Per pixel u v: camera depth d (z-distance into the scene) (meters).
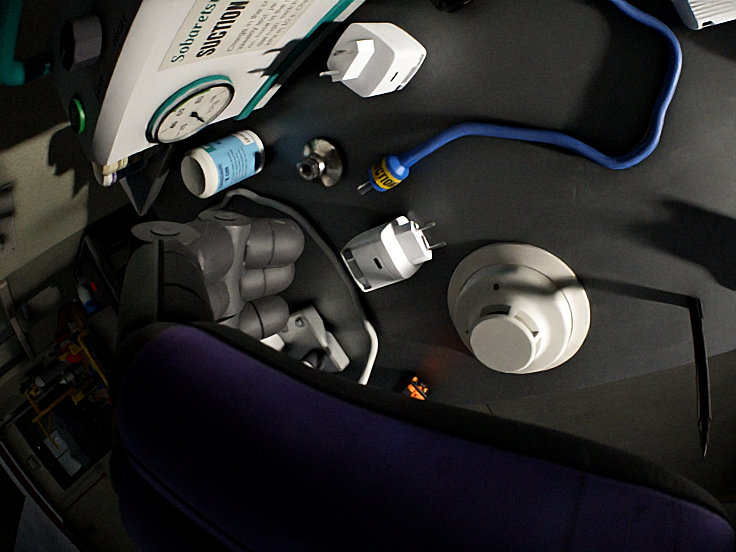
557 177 0.286
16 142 0.463
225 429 0.052
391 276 0.358
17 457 5.401
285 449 0.050
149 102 0.224
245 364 0.061
